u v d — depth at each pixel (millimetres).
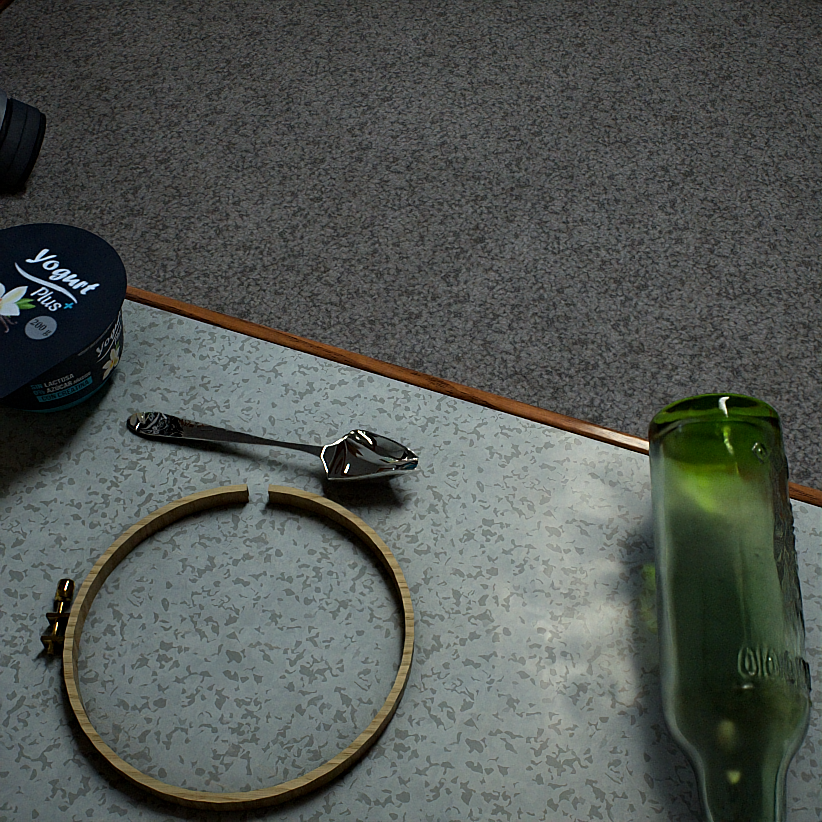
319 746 514
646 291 1915
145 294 683
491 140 2152
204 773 507
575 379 1801
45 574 569
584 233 2000
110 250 621
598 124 2179
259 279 1937
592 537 580
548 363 1821
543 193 2063
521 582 564
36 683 534
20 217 2033
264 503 593
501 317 1882
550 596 559
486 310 1891
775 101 2218
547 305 1897
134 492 598
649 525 584
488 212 2034
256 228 2012
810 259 1958
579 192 2064
